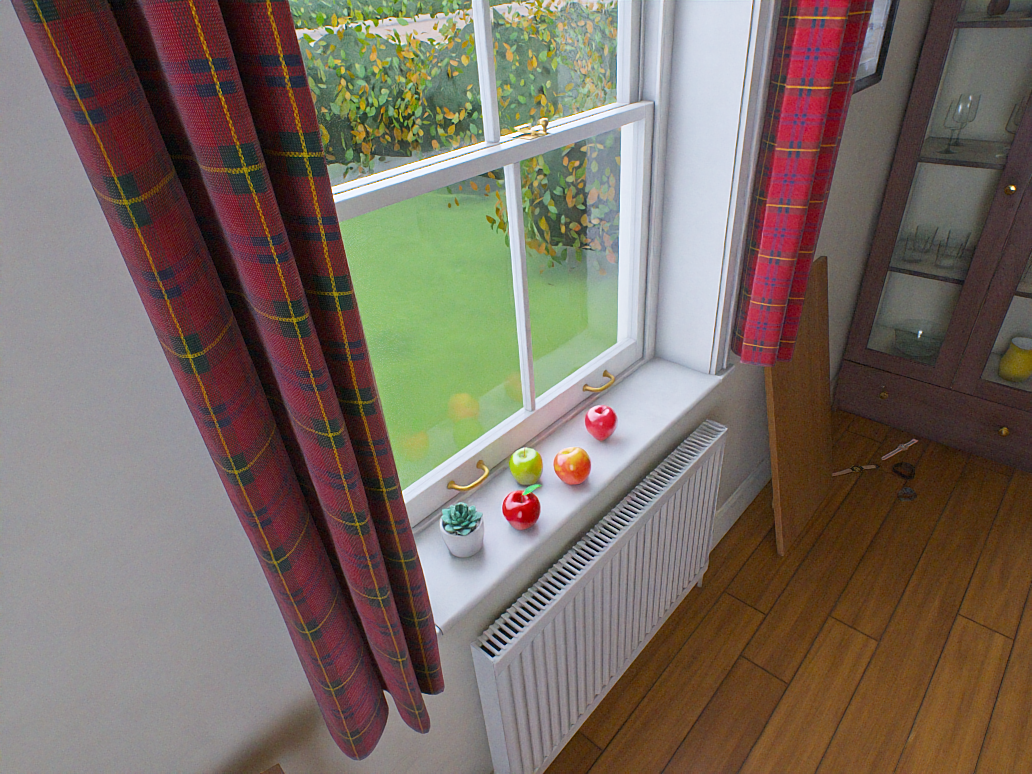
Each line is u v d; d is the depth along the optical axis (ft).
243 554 2.473
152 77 1.540
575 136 4.015
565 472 4.271
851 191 6.740
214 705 2.619
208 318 1.597
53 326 1.745
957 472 7.960
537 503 4.021
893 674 5.806
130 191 1.339
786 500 6.825
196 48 1.319
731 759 5.290
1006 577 6.599
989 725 5.370
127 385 1.941
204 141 1.453
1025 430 7.537
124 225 1.385
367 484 2.277
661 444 5.207
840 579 6.729
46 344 1.746
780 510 6.754
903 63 6.592
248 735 2.822
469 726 4.361
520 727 4.299
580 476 4.275
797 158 4.351
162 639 2.331
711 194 4.703
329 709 2.617
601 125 4.172
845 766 5.179
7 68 1.499
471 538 3.820
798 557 7.016
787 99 4.193
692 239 4.985
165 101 1.561
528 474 4.322
